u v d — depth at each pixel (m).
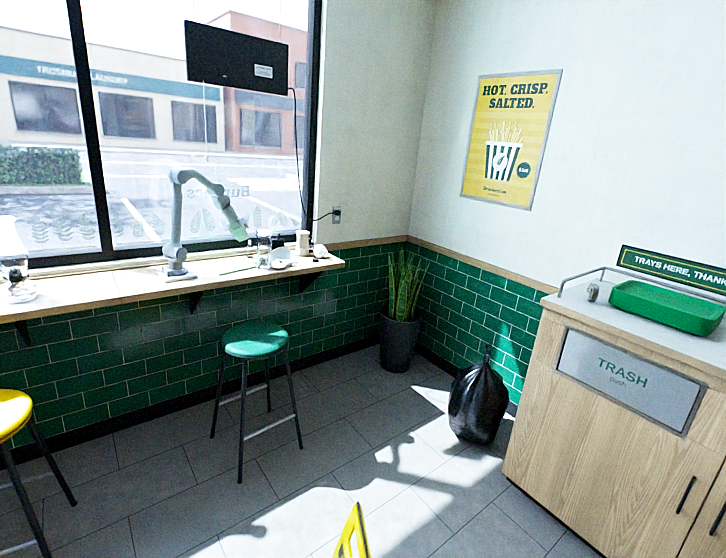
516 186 2.322
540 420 1.770
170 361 2.205
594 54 1.905
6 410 1.310
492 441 2.324
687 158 1.675
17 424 1.272
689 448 1.331
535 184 2.223
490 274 2.546
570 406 1.648
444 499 1.913
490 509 1.883
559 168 2.111
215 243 2.217
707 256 1.665
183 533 1.642
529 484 1.862
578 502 1.677
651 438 1.420
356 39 2.324
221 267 2.023
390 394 2.665
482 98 2.426
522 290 2.377
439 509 1.858
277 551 1.606
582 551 1.724
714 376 1.251
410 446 2.226
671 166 1.722
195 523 1.687
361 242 2.822
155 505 1.749
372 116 2.566
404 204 3.003
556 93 2.065
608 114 1.891
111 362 2.008
